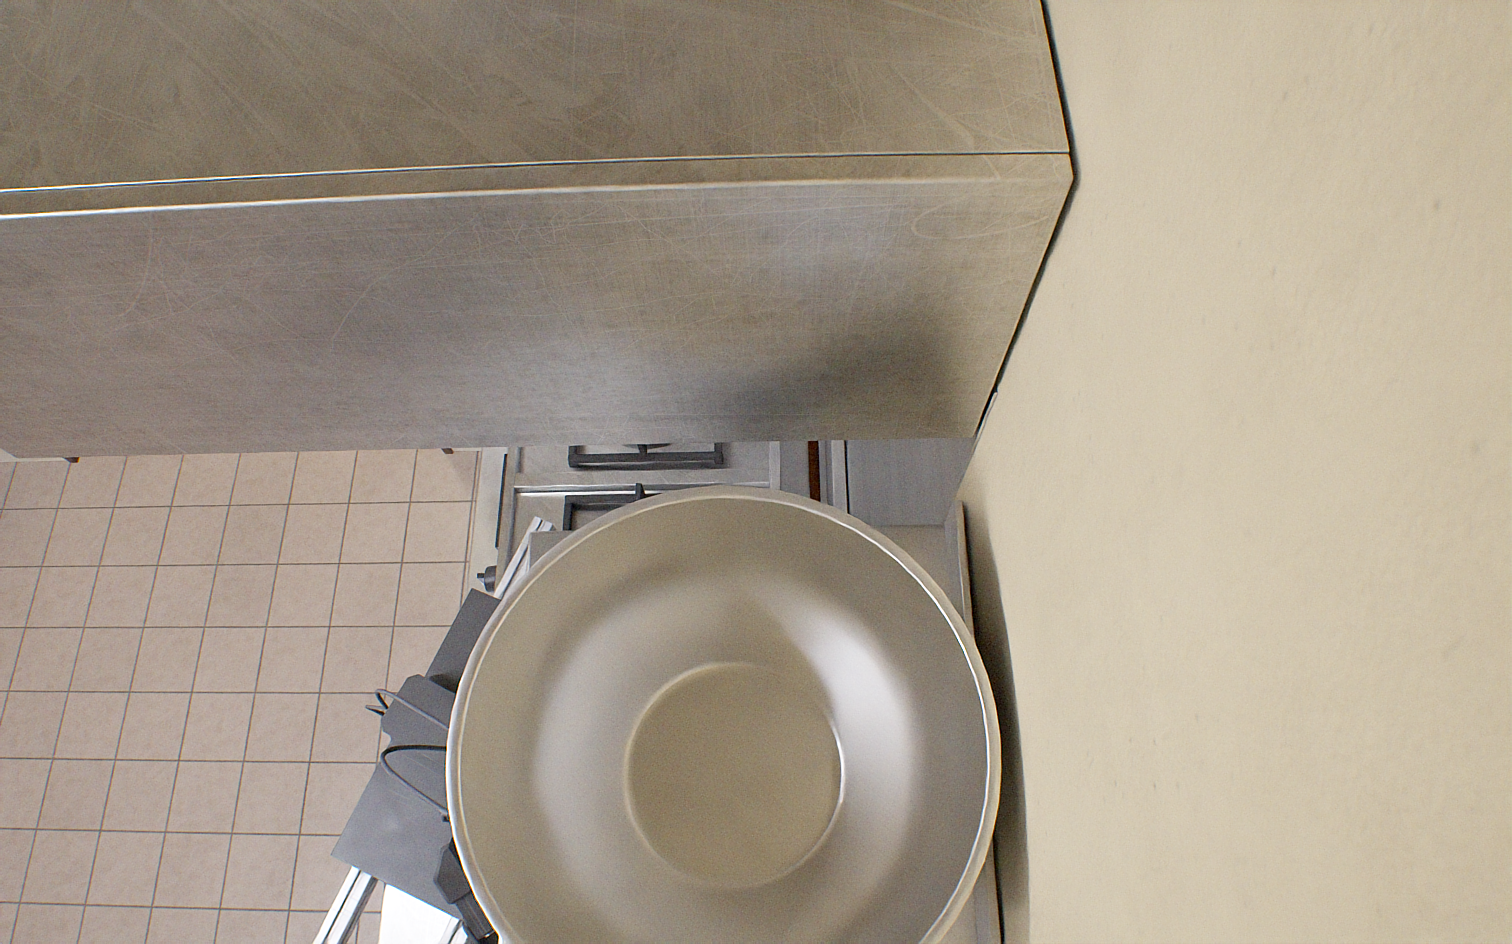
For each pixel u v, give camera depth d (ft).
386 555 7.389
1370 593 0.554
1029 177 1.067
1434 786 0.496
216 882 6.487
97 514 7.589
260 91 1.151
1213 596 0.766
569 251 1.179
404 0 1.204
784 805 1.688
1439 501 0.491
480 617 4.335
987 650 1.631
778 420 1.597
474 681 1.448
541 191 1.080
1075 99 1.085
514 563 4.450
